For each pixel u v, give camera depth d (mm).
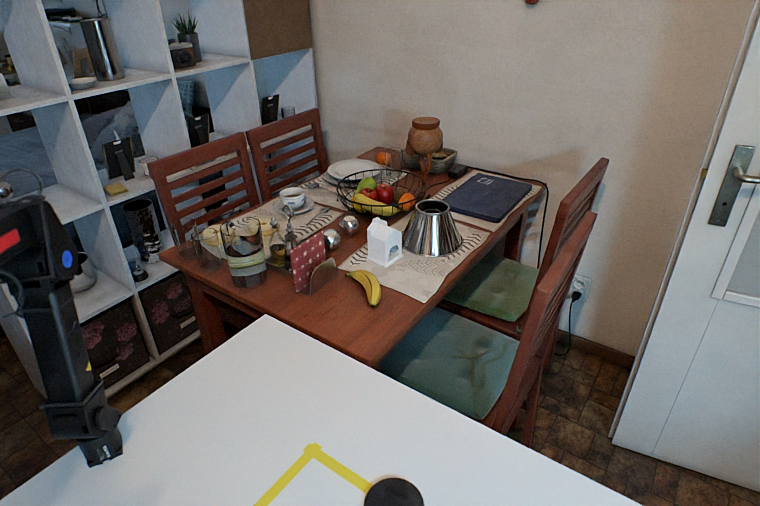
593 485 749
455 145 2057
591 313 2021
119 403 1904
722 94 1440
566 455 1667
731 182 1148
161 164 1592
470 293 1679
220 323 1615
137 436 844
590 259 1920
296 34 2143
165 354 2071
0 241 568
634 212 1742
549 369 1983
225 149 1783
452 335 1493
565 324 2120
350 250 1450
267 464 793
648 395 1535
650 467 1618
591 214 1200
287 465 791
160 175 1597
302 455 807
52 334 679
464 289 1699
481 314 1642
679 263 1299
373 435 839
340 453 809
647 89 1551
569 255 1040
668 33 1454
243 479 771
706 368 1405
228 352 1024
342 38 2157
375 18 2017
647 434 1608
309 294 1258
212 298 1555
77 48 3574
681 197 1629
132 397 1930
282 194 1680
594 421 1787
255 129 1861
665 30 1455
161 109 1858
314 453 809
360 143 2360
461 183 1851
